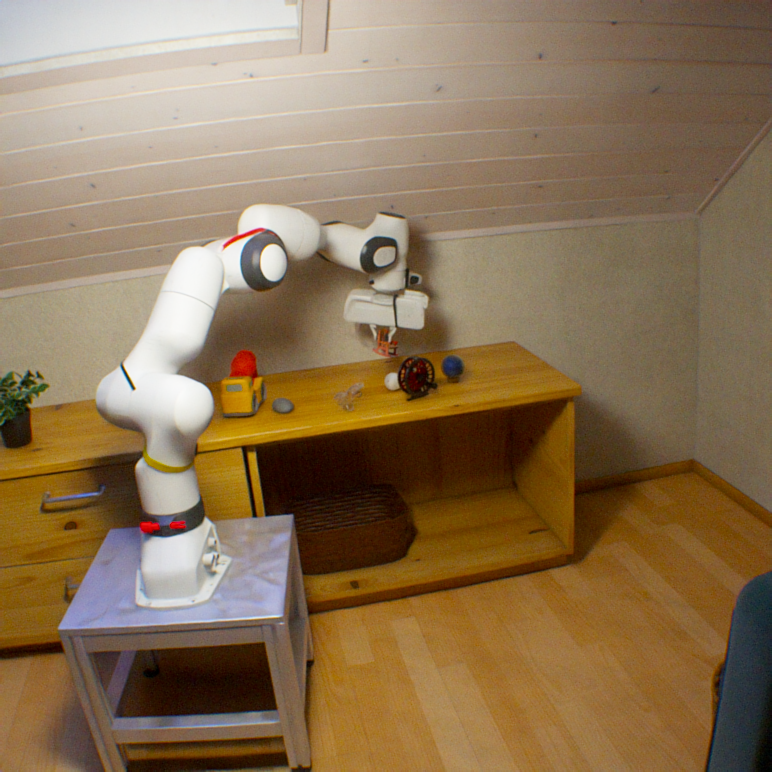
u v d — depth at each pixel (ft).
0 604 5.715
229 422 5.987
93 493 5.485
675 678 5.193
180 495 4.592
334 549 6.512
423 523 7.320
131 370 4.518
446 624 6.173
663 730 4.714
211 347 7.014
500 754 4.715
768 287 6.638
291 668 4.424
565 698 5.161
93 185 5.410
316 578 6.534
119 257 6.416
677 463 8.297
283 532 5.272
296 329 7.119
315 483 7.502
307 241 5.281
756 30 4.950
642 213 7.385
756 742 2.680
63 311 6.660
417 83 5.075
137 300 6.766
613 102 5.603
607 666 5.434
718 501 7.635
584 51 4.999
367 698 5.379
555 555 6.616
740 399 7.335
